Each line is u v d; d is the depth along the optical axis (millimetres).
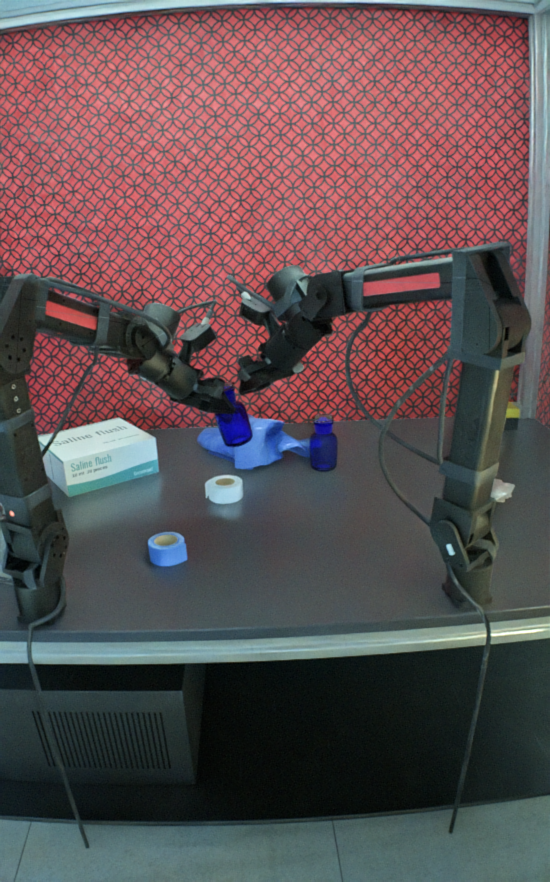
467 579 779
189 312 1465
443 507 776
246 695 1306
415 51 1258
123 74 1268
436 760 1099
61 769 811
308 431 1500
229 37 1245
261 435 1274
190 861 1146
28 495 741
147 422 1559
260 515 1084
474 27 1236
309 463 1304
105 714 1009
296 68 1272
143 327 895
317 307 849
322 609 811
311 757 1130
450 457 755
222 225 1396
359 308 802
